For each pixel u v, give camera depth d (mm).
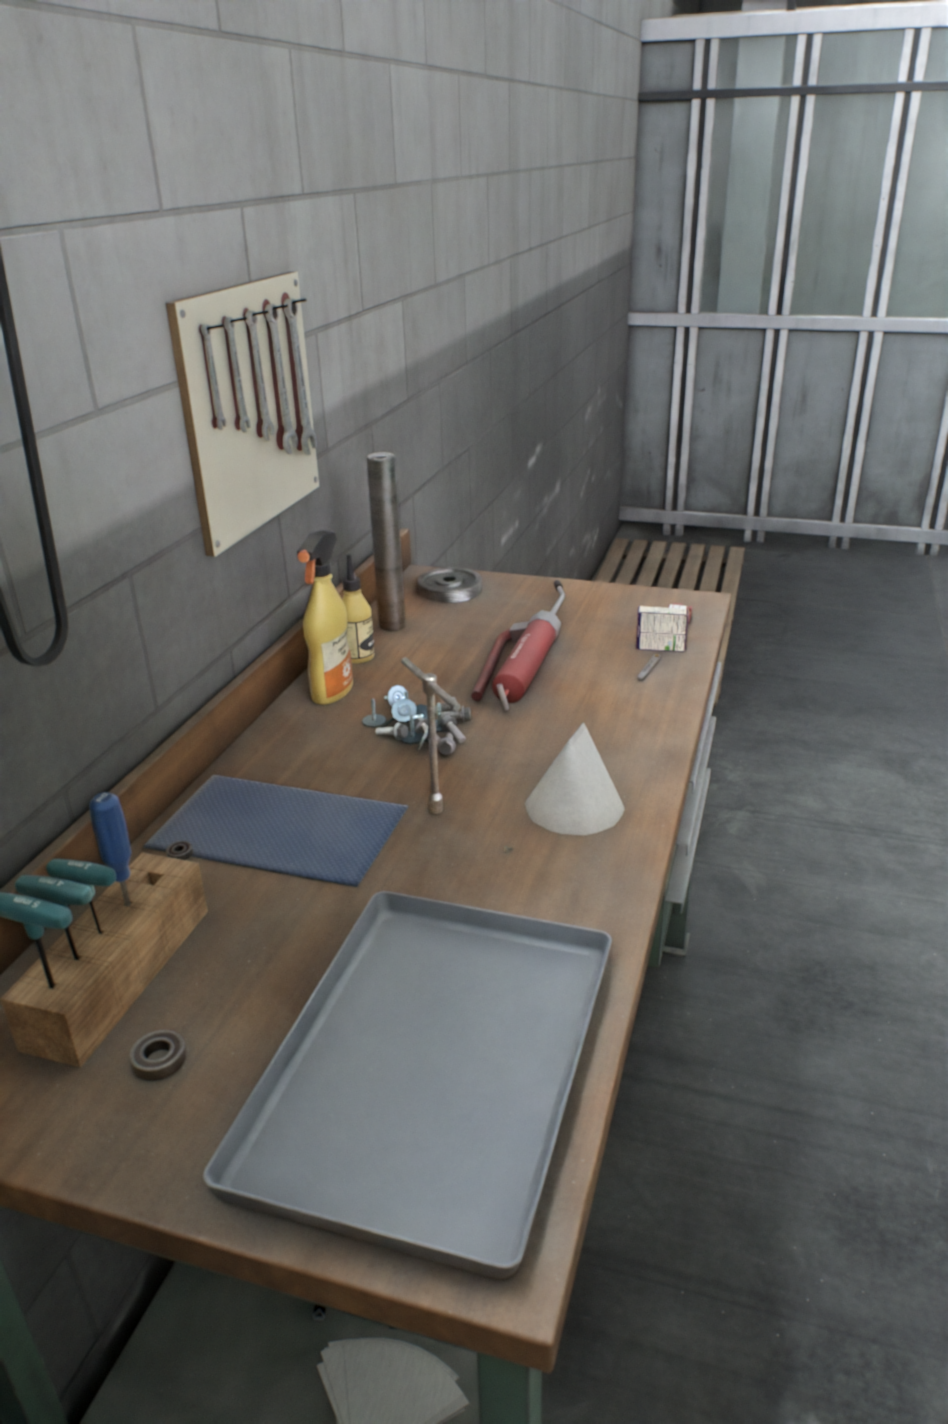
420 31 1962
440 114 2111
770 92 3951
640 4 3917
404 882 1251
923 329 4175
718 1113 1998
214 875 1271
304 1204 869
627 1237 1776
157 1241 866
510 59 2502
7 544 1090
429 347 2216
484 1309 791
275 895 1234
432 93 2057
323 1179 889
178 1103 968
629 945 1145
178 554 1399
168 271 1300
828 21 3795
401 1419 1360
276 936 1170
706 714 1810
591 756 1341
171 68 1255
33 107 1049
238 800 1412
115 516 1258
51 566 1069
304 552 1524
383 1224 851
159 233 1273
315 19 1575
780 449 4583
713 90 4002
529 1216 838
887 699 3439
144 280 1256
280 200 1542
